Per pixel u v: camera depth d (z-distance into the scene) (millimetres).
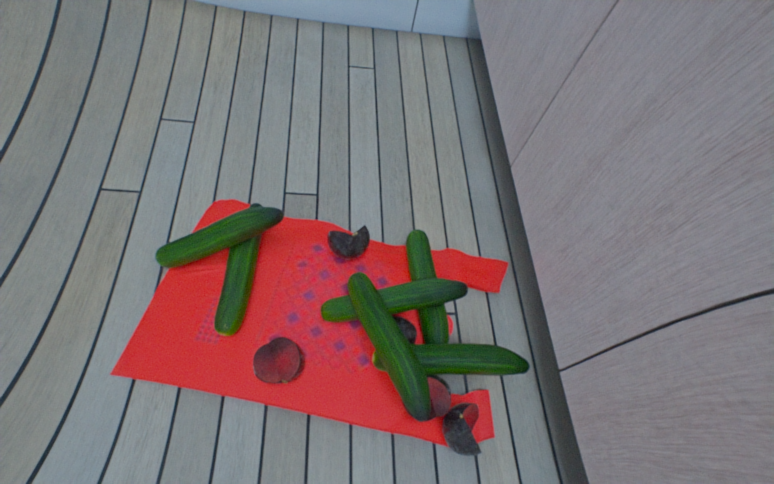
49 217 601
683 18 359
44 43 740
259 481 485
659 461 358
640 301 372
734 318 300
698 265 322
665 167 353
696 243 324
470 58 906
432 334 545
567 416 571
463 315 619
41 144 653
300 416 523
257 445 502
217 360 532
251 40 833
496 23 709
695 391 326
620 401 395
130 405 504
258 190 671
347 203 684
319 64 830
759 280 289
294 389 524
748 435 300
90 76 727
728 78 319
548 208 525
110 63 747
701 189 323
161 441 491
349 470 503
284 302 577
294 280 591
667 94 358
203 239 545
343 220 667
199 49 799
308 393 523
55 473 472
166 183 653
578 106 471
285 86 788
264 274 591
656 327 358
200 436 498
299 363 494
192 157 682
